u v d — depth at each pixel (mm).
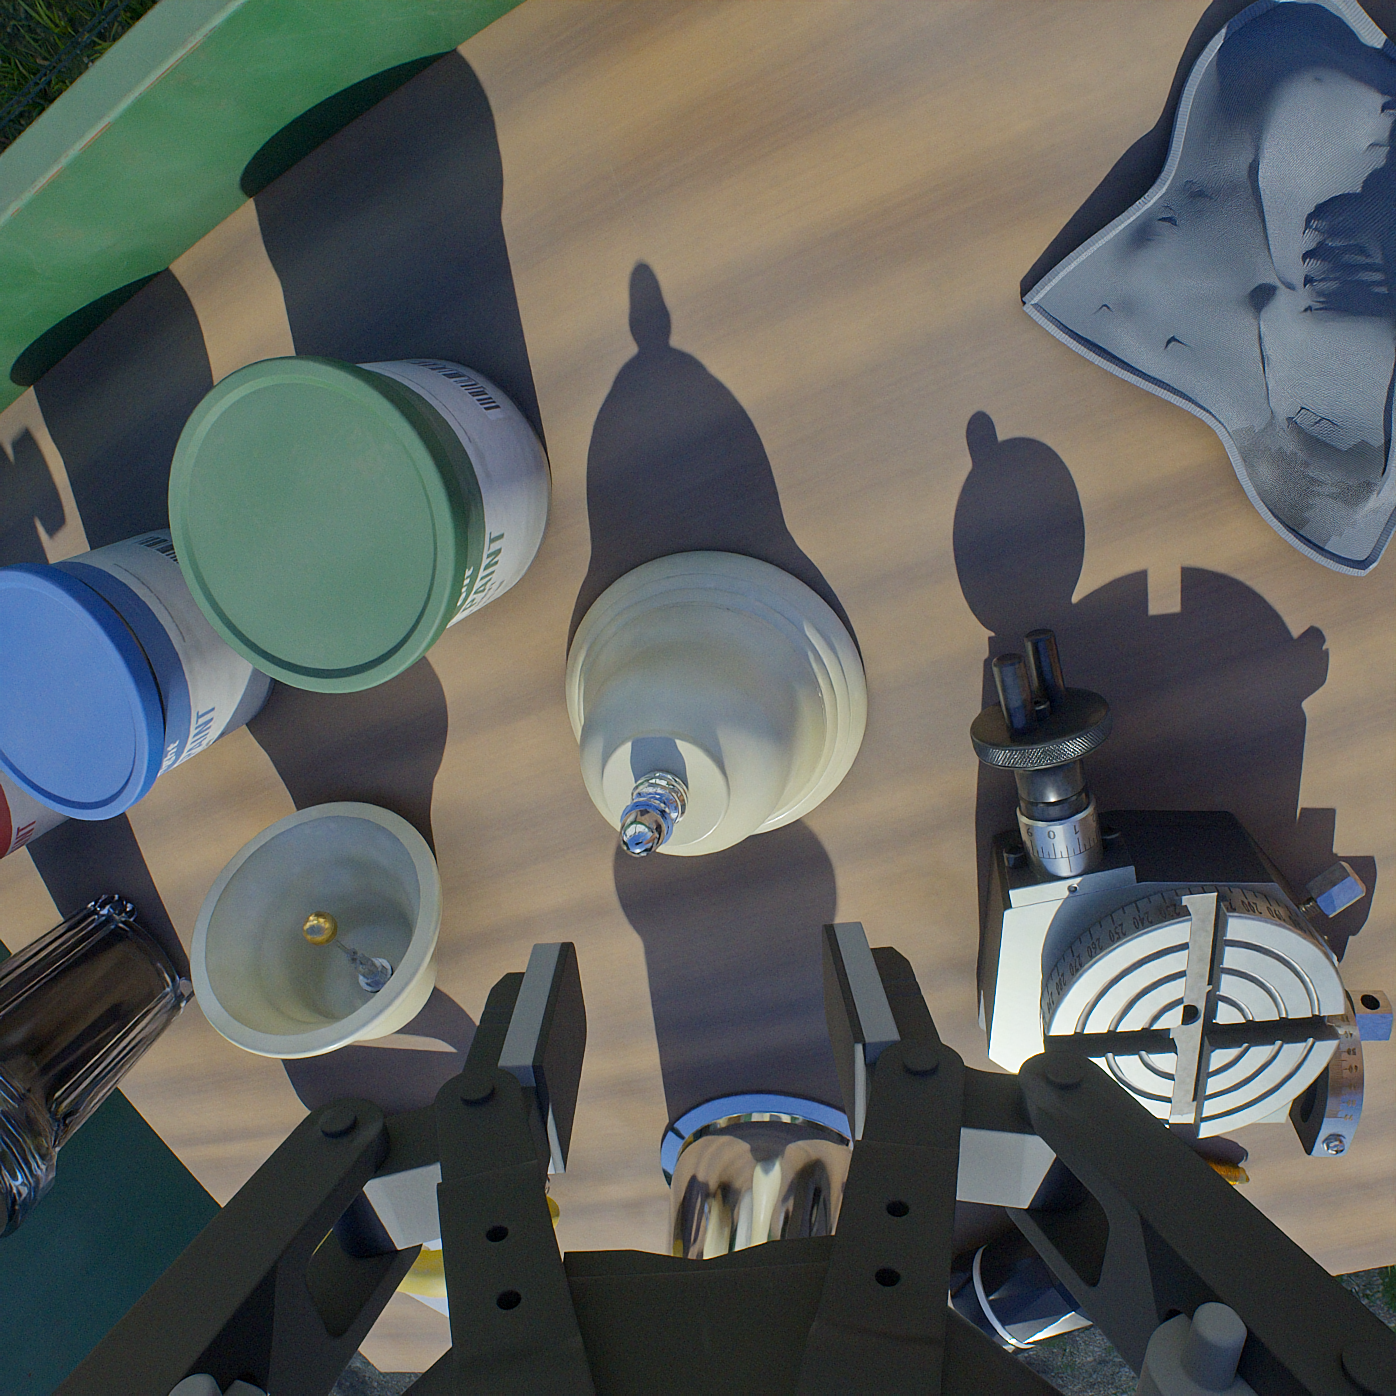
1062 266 245
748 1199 357
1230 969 260
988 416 271
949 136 241
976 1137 111
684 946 370
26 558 356
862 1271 81
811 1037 378
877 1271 81
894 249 257
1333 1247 382
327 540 238
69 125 203
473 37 250
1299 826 304
